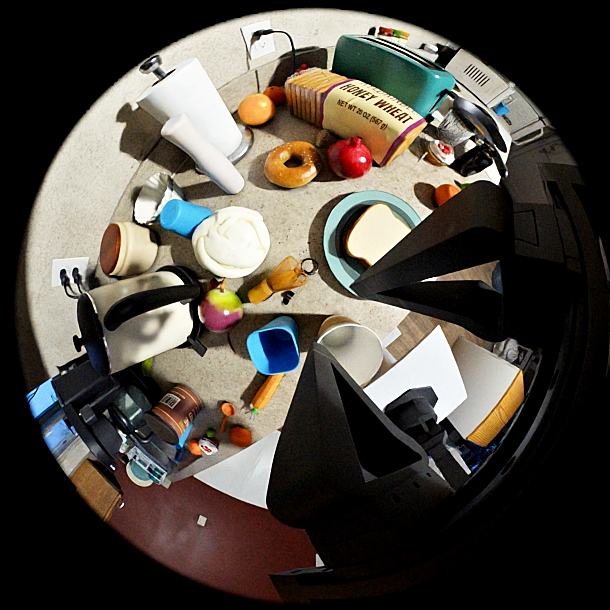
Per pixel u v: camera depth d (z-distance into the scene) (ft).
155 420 0.677
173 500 1.542
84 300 0.248
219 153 0.498
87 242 0.405
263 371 0.718
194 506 1.840
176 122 0.202
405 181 0.828
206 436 1.202
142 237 0.693
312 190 0.855
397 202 0.816
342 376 0.223
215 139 0.550
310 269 0.947
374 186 0.844
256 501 2.388
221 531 1.460
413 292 0.208
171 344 0.753
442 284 0.181
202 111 0.315
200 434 1.256
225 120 0.473
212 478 2.284
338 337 1.012
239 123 0.708
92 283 0.609
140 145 0.342
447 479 0.483
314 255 0.932
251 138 0.727
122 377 0.915
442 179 0.804
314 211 0.882
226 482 2.406
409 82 0.256
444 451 0.748
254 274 0.950
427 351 1.328
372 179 0.834
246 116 0.570
